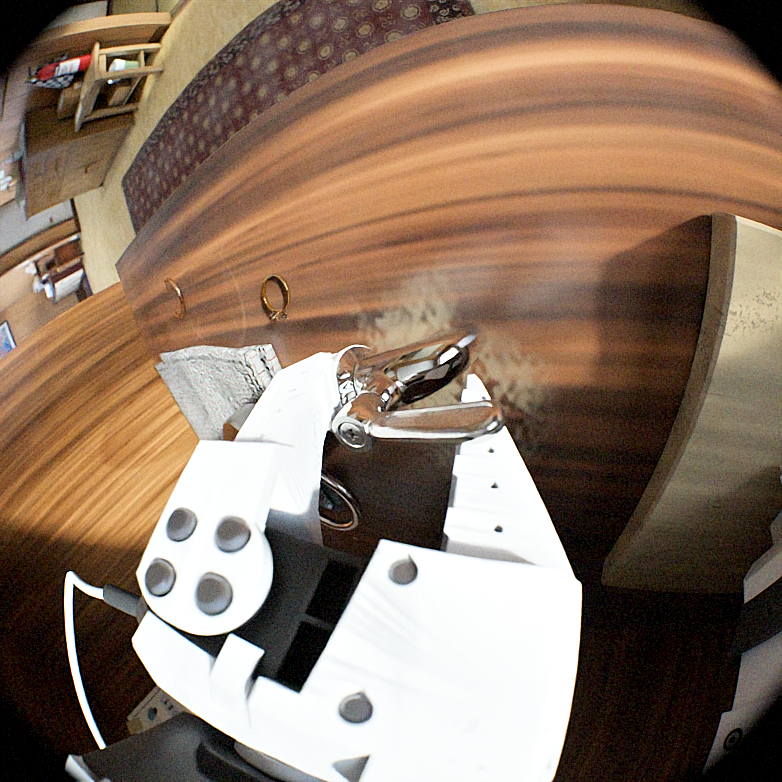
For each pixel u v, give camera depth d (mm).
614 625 179
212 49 766
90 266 2871
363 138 91
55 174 1050
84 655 171
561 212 78
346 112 87
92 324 239
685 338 75
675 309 73
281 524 69
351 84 79
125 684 183
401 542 240
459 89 68
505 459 65
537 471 136
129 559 267
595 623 188
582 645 184
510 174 79
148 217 1649
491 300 106
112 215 1924
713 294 58
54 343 203
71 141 873
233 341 197
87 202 2111
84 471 234
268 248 140
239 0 552
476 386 90
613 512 126
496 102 67
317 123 94
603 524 133
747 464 63
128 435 283
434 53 63
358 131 90
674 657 128
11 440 159
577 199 73
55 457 205
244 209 133
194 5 565
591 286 86
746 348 51
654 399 91
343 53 675
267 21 627
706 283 62
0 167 615
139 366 293
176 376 259
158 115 1113
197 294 191
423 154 87
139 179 1485
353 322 141
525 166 75
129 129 1263
